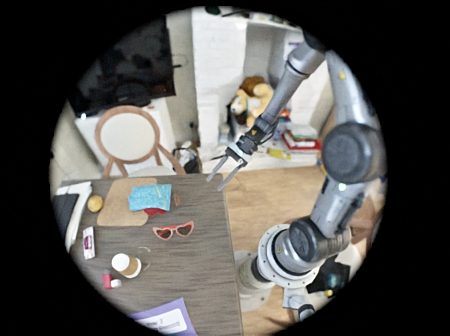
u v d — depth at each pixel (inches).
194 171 58.55
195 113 73.27
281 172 69.89
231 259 19.19
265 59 70.67
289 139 67.22
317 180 66.92
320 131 89.71
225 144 70.74
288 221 28.86
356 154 5.81
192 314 14.85
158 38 36.31
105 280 15.56
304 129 65.53
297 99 60.93
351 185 6.87
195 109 71.70
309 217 10.64
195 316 14.72
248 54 68.26
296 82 10.51
